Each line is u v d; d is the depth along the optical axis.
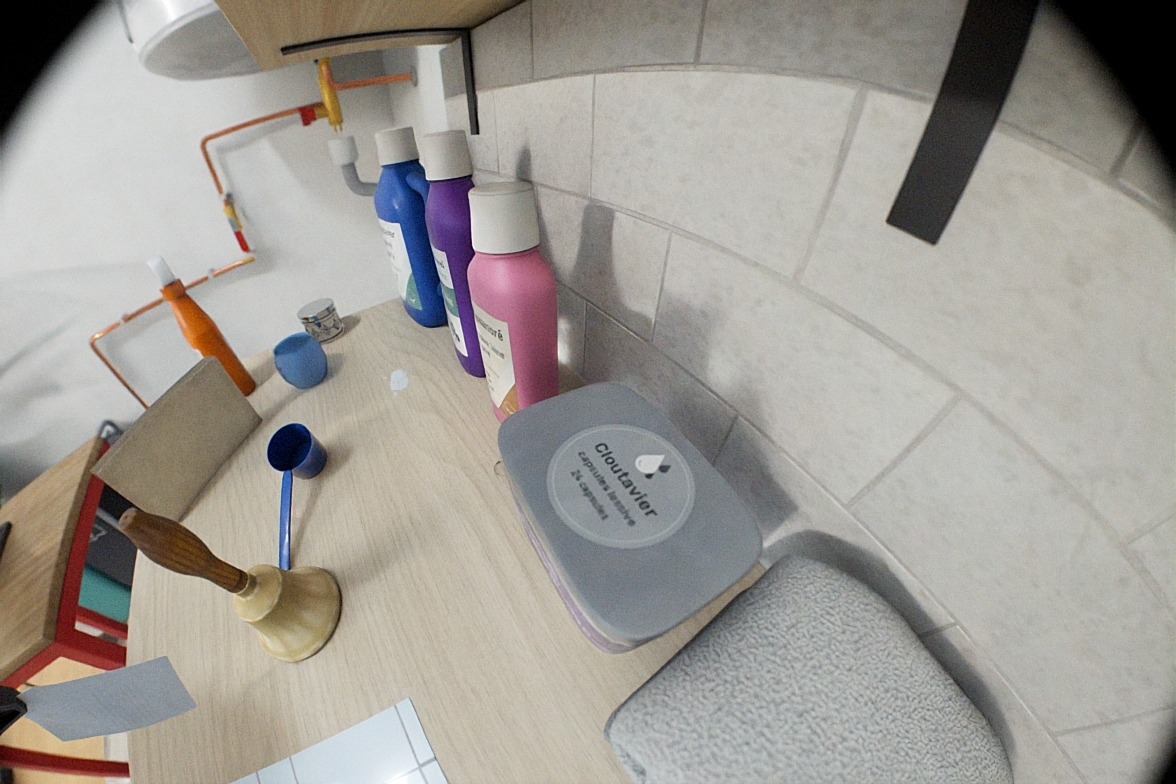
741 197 0.163
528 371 0.279
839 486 0.192
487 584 0.264
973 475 0.119
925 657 0.133
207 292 0.658
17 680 0.126
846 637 0.140
